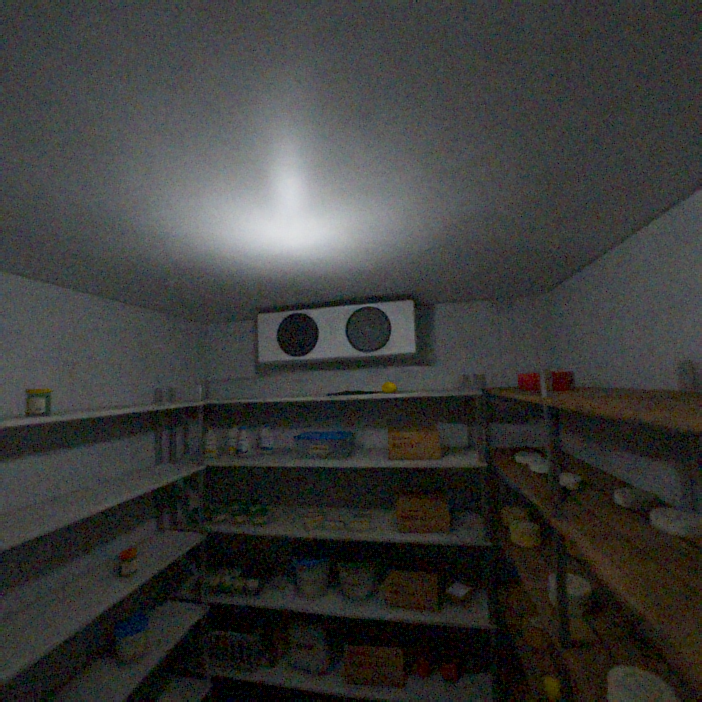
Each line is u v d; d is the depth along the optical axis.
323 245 1.081
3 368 1.128
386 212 0.884
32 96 0.467
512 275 1.493
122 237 0.945
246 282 1.428
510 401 1.876
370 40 0.423
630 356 1.141
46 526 0.973
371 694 1.552
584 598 0.986
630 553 0.695
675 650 0.442
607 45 0.432
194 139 0.584
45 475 1.239
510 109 0.546
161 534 1.711
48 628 1.010
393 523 1.749
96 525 1.427
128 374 1.657
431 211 0.888
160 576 1.721
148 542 1.621
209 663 1.644
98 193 0.725
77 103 0.488
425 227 0.982
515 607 1.541
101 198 0.745
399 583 1.627
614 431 1.264
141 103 0.499
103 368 1.521
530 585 1.156
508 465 1.465
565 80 0.490
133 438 1.661
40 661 1.149
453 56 0.449
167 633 1.486
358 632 1.852
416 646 1.703
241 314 2.057
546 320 1.870
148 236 0.950
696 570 0.612
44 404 1.020
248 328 2.246
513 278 1.541
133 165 0.642
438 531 1.614
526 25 0.407
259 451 2.050
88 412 1.135
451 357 1.962
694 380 0.866
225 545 2.159
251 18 0.388
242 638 1.727
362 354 1.763
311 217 0.893
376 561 1.730
